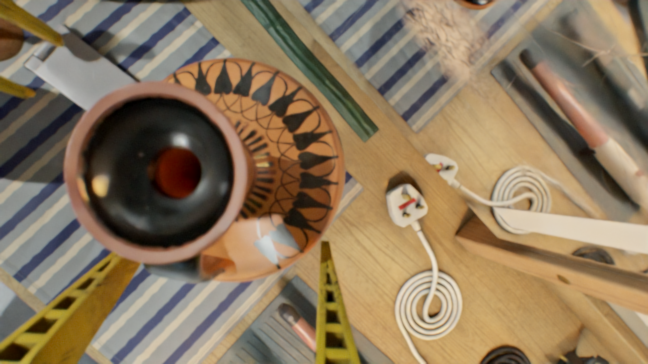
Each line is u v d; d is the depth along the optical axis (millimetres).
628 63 150
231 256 146
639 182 194
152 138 96
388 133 496
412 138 381
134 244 89
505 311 531
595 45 155
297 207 145
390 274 498
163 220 95
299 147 144
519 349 535
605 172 207
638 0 130
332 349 108
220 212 90
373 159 493
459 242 517
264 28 465
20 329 108
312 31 364
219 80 145
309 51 475
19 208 415
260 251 147
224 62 148
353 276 488
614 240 250
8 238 413
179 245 89
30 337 106
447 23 212
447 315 507
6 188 412
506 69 204
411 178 503
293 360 471
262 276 153
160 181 103
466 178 355
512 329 533
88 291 124
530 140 236
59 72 410
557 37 165
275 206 142
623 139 181
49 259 421
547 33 168
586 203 243
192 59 448
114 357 434
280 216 143
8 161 412
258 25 464
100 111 86
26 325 109
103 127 89
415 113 331
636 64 148
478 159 308
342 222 485
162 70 442
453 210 515
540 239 335
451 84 255
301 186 144
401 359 501
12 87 127
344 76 485
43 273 420
